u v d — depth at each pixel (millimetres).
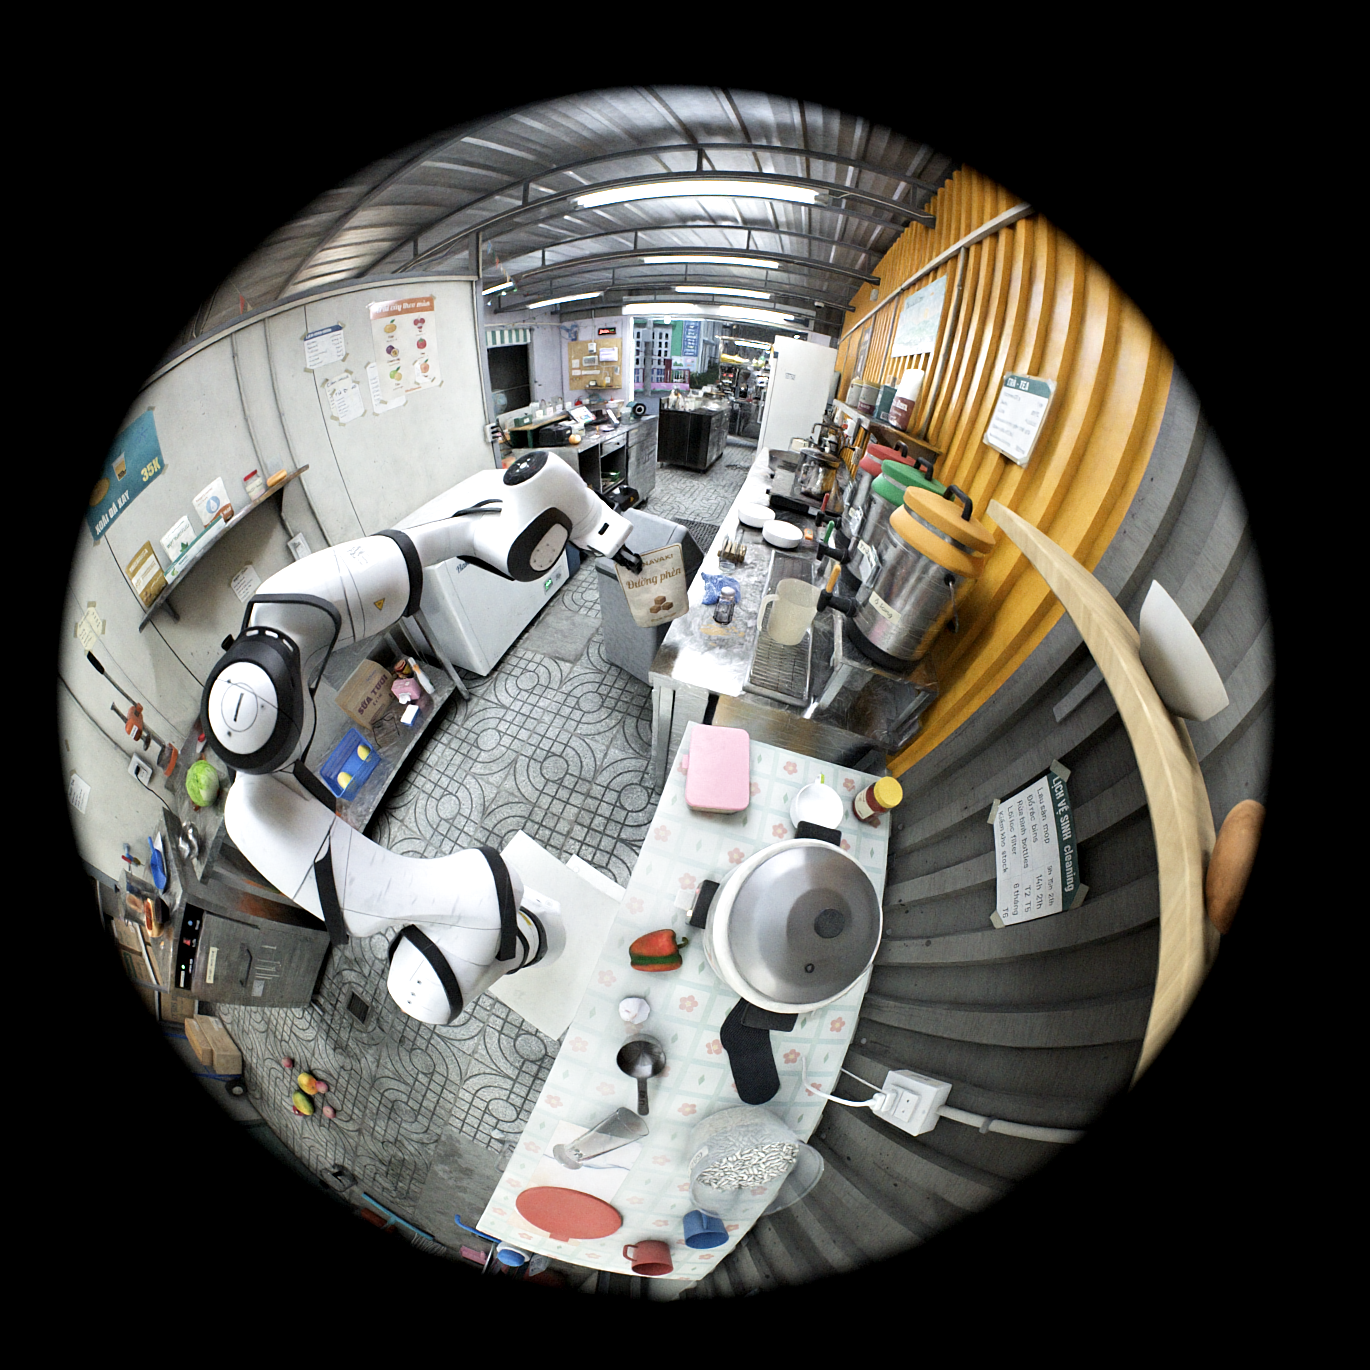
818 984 319
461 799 1413
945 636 685
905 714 679
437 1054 682
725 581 1009
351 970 802
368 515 1198
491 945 294
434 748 1553
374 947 913
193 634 440
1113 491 139
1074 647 260
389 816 1305
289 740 162
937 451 682
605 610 1640
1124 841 121
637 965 451
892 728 726
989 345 301
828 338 3178
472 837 1315
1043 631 347
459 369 1206
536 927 474
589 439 1938
